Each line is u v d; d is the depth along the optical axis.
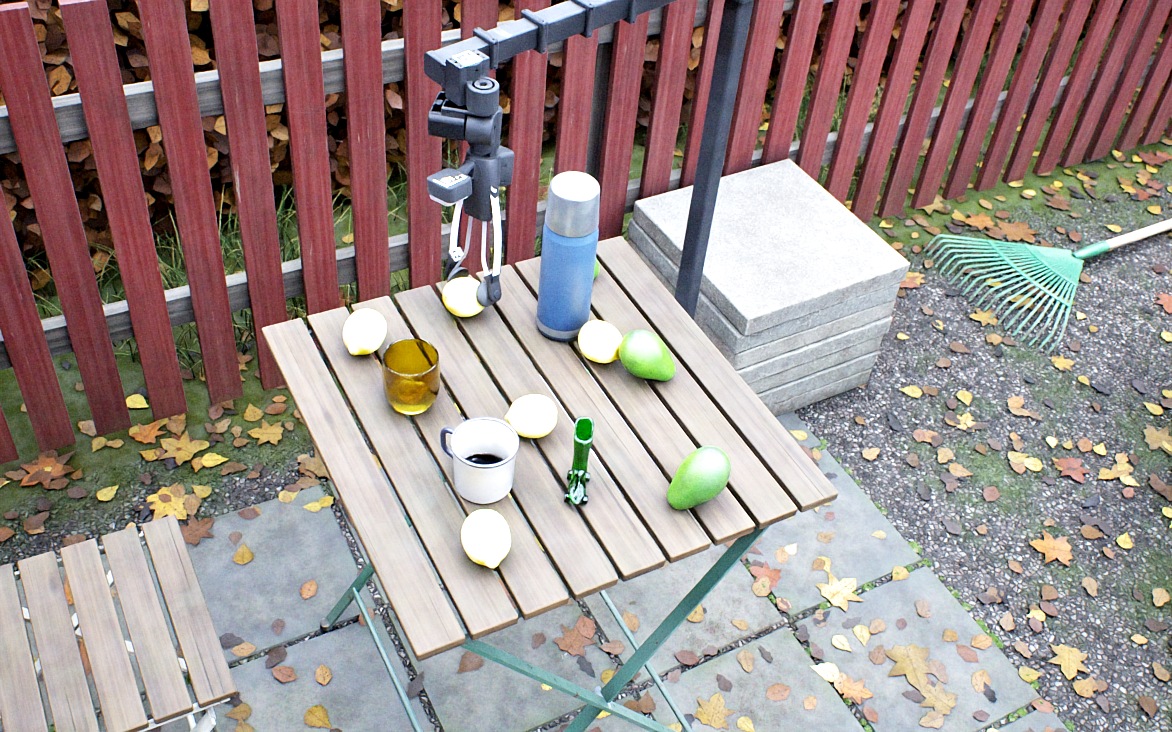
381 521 1.534
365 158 2.354
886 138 3.087
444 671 2.211
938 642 2.354
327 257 2.465
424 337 1.797
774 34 2.667
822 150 2.996
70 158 2.671
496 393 1.723
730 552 1.699
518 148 2.523
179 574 1.774
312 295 2.509
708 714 2.190
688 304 2.448
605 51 2.541
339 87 2.250
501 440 1.588
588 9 1.794
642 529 1.562
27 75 1.937
